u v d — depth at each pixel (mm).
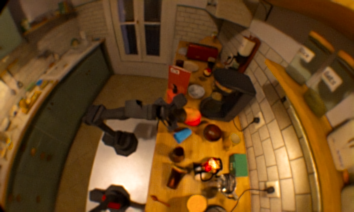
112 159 667
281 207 254
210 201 448
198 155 596
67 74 959
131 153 714
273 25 420
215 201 449
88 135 1340
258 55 598
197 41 1588
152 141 802
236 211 413
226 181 484
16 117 396
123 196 521
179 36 1539
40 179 494
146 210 388
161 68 2097
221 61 1308
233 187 409
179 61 927
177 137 643
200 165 504
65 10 707
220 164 491
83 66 1218
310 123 146
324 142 119
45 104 684
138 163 689
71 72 1021
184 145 622
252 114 644
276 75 264
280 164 353
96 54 1436
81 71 1202
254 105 633
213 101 652
